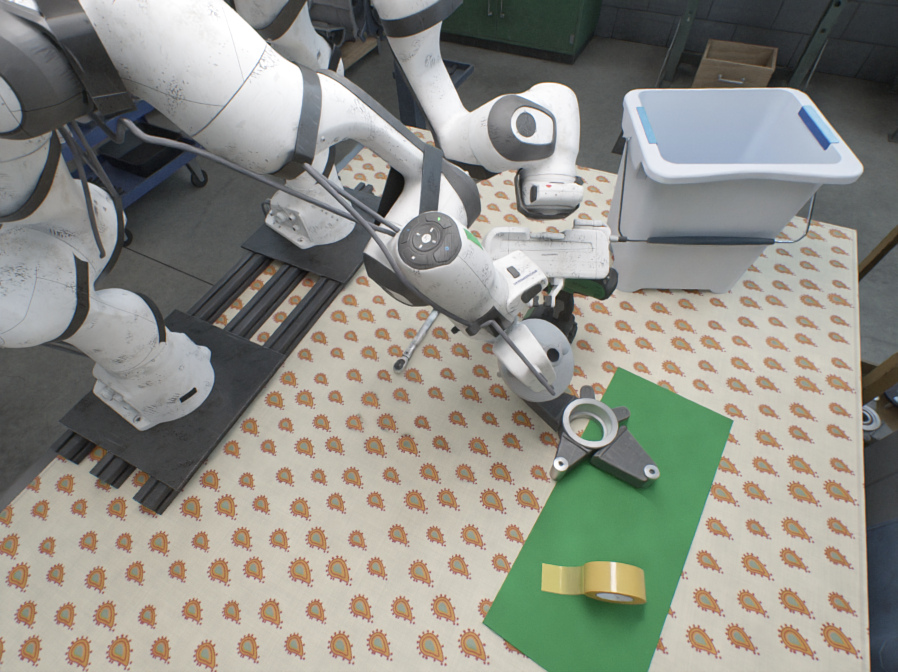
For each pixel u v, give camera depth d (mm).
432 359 953
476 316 562
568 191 637
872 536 966
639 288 1023
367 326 1009
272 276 1052
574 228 725
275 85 406
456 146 693
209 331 958
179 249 2360
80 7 333
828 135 776
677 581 698
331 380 932
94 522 785
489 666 649
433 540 749
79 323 609
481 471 812
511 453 829
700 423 845
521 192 707
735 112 912
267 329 1015
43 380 1922
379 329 1003
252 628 686
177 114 396
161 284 2220
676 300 1020
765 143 933
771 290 1026
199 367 857
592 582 646
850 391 876
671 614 677
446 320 1011
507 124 616
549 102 661
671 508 760
